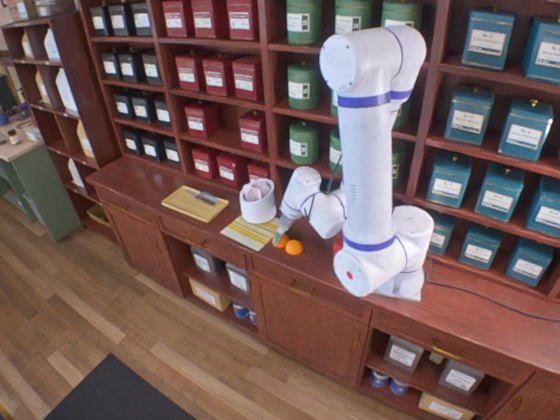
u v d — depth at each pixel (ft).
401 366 5.141
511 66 3.121
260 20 3.851
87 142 7.266
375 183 2.936
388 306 3.961
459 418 4.936
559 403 3.427
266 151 5.195
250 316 6.698
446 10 2.837
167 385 6.163
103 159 7.119
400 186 4.336
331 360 5.543
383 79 2.557
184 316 7.420
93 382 6.151
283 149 5.092
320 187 5.232
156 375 6.326
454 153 4.149
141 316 7.431
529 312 3.732
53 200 9.052
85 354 6.656
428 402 5.085
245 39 4.190
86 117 6.486
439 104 3.927
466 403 4.627
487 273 4.150
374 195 2.990
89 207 9.865
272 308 5.588
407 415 5.559
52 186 8.916
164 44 4.989
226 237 5.032
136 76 5.671
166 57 5.102
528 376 3.473
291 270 4.522
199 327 7.189
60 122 7.202
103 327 7.196
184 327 7.194
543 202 3.335
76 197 9.393
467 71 3.044
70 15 5.524
